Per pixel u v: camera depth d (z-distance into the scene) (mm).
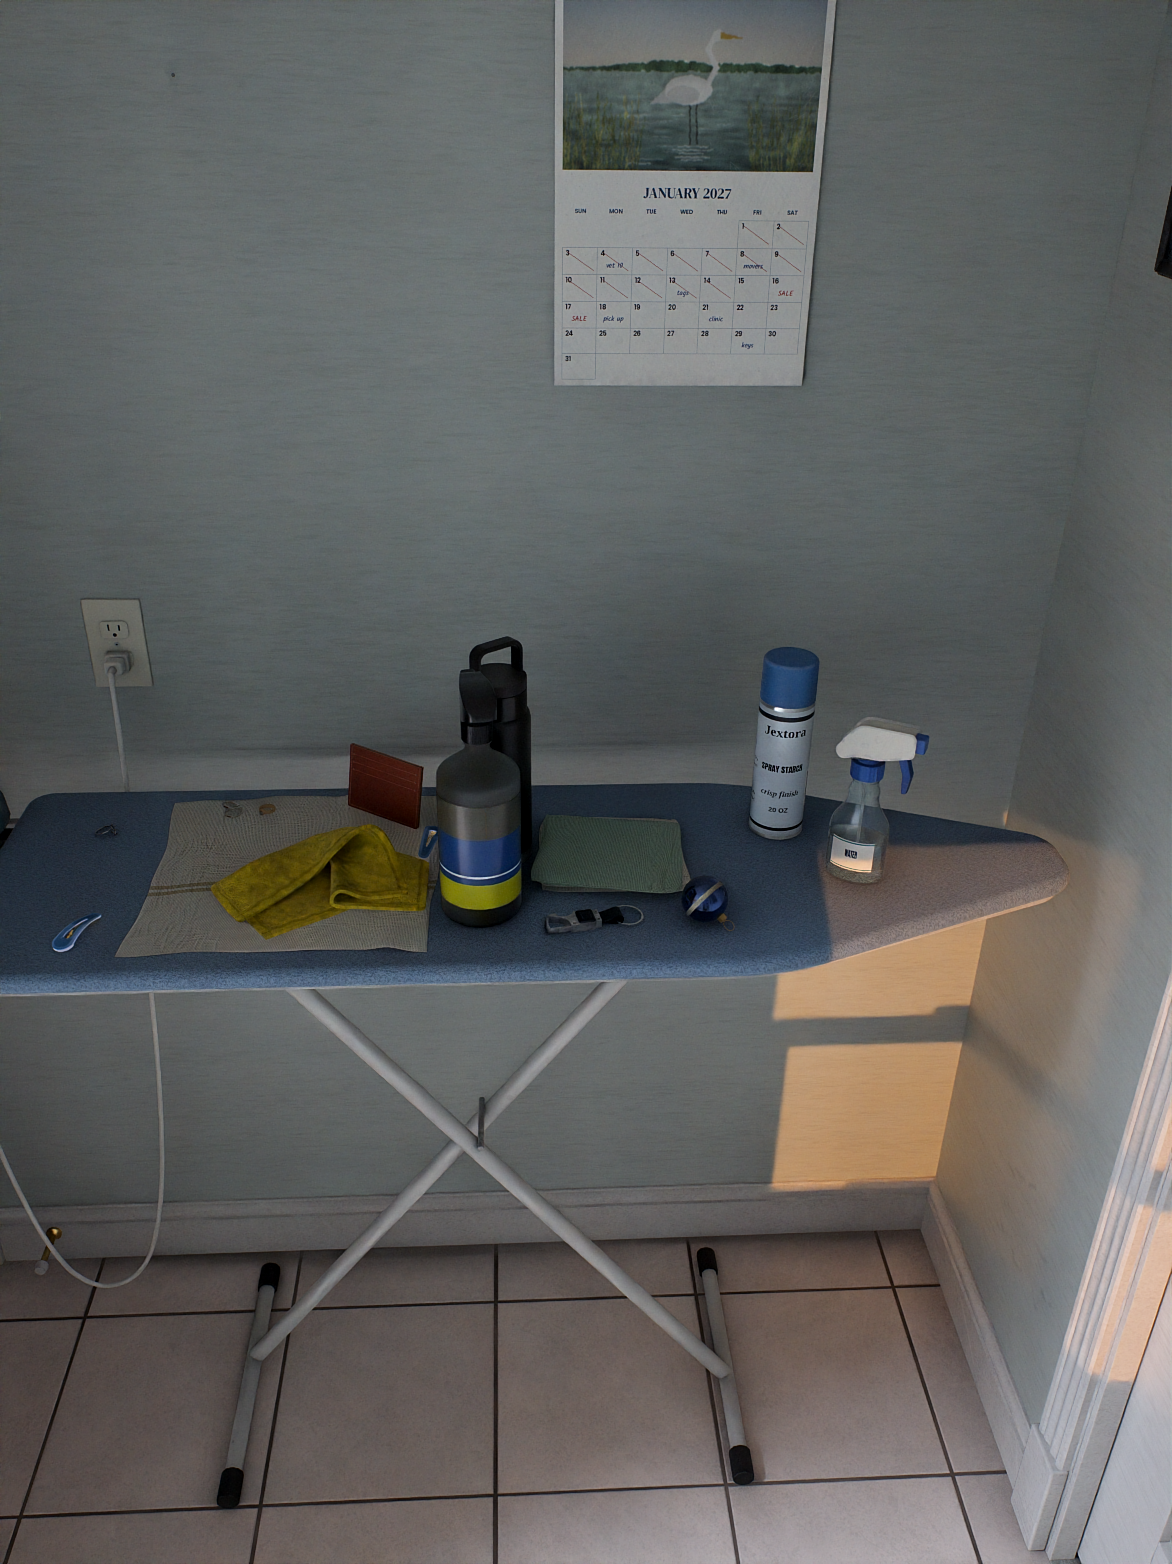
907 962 1914
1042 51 1346
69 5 1280
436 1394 1893
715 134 1362
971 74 1353
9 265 1391
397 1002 1898
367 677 1646
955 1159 2033
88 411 1469
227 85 1321
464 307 1437
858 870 1460
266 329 1437
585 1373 1926
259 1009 1890
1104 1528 1612
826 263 1435
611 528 1569
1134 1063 1440
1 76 1306
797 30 1321
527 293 1433
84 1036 1896
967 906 1440
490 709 1277
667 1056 1976
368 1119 2004
